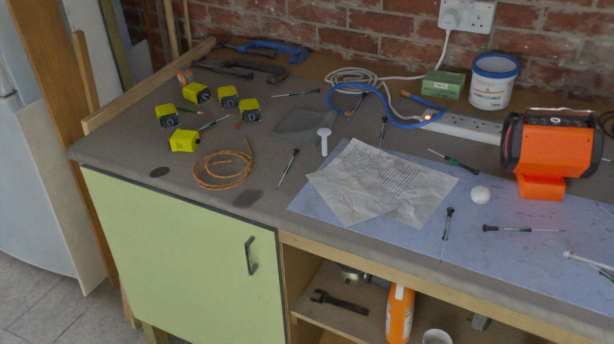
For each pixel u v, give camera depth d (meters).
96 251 2.273
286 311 1.451
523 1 1.505
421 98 1.629
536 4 1.495
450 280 1.083
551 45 1.532
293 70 1.806
